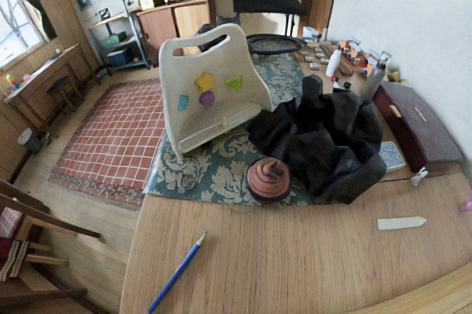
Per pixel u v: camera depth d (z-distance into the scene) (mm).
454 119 236
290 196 228
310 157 235
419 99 296
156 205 226
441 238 135
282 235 195
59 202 907
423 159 198
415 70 370
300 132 253
